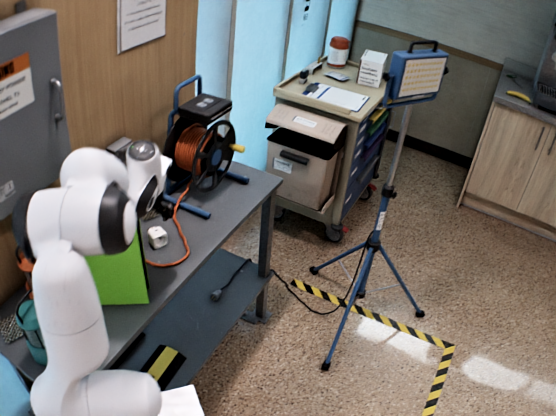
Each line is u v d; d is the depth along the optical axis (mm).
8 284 1200
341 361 2253
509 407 2152
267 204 1923
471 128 3661
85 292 632
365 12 3454
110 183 749
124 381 740
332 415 2018
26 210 627
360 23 3518
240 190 1794
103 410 706
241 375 2105
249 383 2080
